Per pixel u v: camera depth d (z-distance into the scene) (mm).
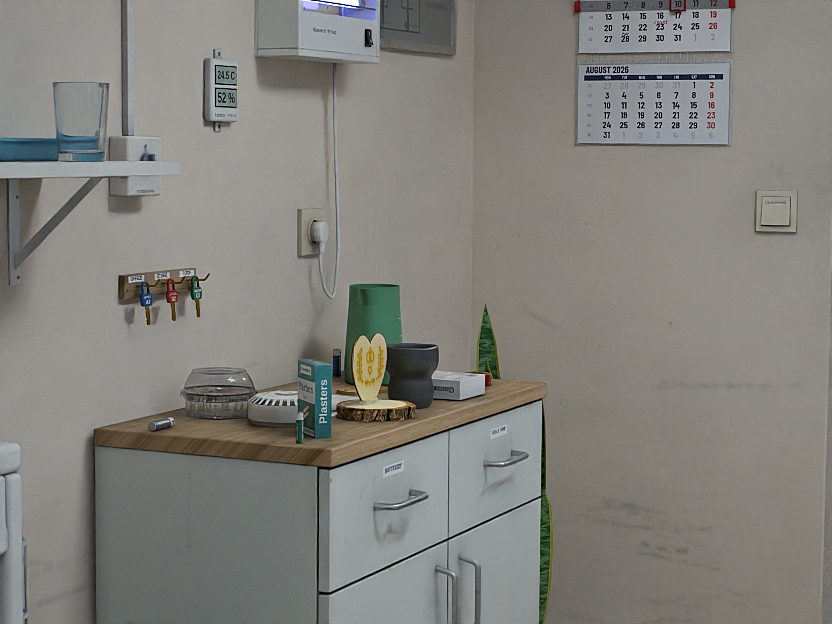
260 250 3114
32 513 2574
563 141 3808
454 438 2895
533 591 3238
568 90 3795
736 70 3640
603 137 3763
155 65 2801
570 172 3807
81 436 2671
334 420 2768
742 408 3689
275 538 2561
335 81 3280
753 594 3709
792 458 3653
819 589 3650
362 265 3461
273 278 3158
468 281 3915
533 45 3820
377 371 2835
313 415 2594
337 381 3223
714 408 3714
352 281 3427
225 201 3004
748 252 3659
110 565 2686
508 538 3120
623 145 3753
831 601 3731
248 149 3062
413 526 2772
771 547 3686
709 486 3731
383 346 2851
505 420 3084
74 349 2646
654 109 3711
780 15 3594
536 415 3212
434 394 3002
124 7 2709
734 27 3635
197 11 2901
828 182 3580
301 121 3222
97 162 2294
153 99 2800
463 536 2945
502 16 3844
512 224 3872
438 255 3770
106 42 2682
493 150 3877
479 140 3889
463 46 3836
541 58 3815
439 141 3749
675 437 3754
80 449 2670
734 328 3683
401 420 2768
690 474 3747
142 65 2769
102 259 2698
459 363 3892
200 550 2616
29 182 2533
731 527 3718
